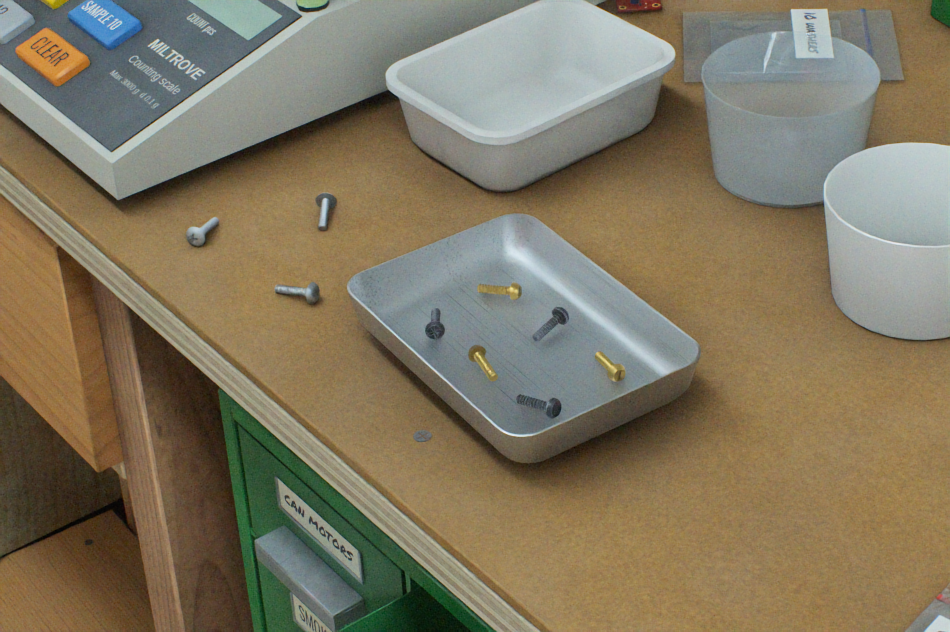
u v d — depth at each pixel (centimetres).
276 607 112.5
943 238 95.1
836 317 92.1
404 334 90.6
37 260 109.9
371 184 102.5
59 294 109.2
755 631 76.9
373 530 98.1
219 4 105.7
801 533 81.0
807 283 94.2
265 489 107.2
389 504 84.4
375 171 103.4
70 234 102.0
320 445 87.6
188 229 98.5
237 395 92.8
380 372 90.4
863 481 83.3
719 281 94.7
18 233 110.7
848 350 90.1
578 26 108.4
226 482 116.7
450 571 82.1
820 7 115.0
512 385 87.4
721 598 78.3
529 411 86.0
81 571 182.6
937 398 87.3
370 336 92.5
